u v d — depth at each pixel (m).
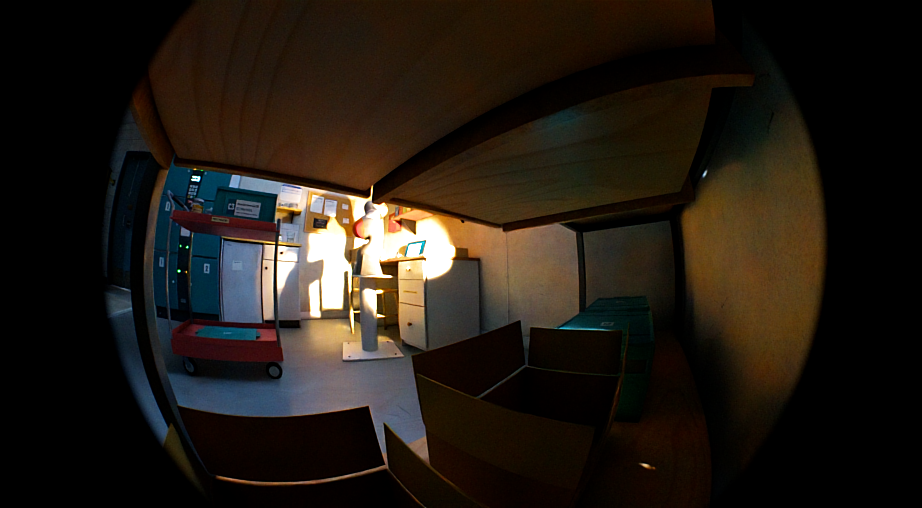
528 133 0.192
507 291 1.777
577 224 1.298
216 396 0.376
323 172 0.284
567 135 0.219
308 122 0.172
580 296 1.299
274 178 0.257
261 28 0.053
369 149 0.243
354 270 1.545
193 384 0.321
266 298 1.644
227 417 0.079
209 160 0.162
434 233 2.488
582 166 0.289
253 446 0.083
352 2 0.067
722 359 0.262
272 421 0.115
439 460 0.220
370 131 0.208
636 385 0.345
